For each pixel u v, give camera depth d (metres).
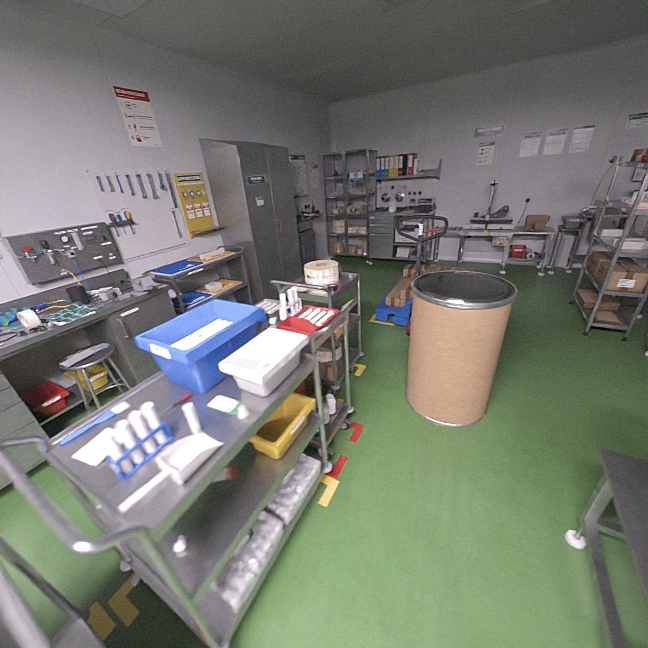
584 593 1.147
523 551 1.284
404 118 4.668
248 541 1.172
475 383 1.760
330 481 1.647
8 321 1.791
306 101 4.526
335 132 5.277
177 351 0.973
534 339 2.758
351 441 1.880
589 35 3.137
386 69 3.647
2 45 1.804
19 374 2.121
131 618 1.187
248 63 3.081
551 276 4.142
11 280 2.006
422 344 1.808
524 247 4.351
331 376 2.184
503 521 1.397
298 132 4.478
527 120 3.982
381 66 3.524
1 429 1.604
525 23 2.720
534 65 3.733
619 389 2.101
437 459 1.717
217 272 3.551
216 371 1.123
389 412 2.078
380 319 3.332
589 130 3.739
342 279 2.155
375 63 3.407
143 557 0.931
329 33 2.579
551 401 2.050
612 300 2.904
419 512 1.463
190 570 0.889
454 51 3.253
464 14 2.455
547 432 1.824
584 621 1.079
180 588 0.761
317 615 1.151
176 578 0.745
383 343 2.905
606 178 3.850
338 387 2.128
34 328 1.693
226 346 1.138
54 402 2.034
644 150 2.506
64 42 2.045
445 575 1.231
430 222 5.142
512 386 2.215
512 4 2.362
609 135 3.675
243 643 1.097
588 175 3.920
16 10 1.828
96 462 0.847
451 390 1.800
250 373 0.979
